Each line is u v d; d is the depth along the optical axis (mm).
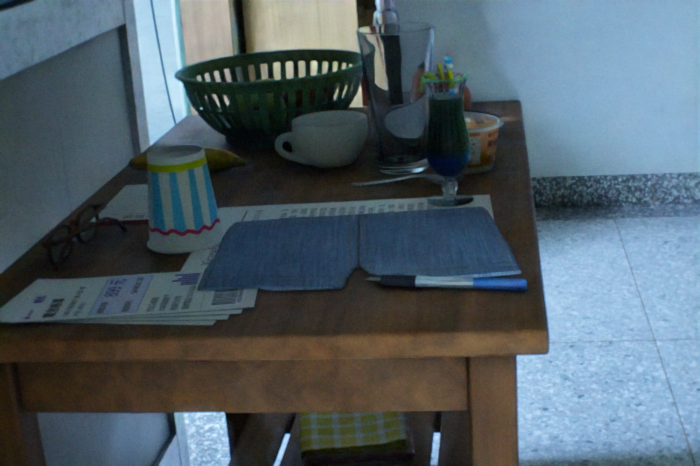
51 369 979
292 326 923
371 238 1116
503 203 1212
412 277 988
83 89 1668
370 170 1381
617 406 2323
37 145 1493
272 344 909
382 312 939
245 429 1811
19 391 990
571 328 2726
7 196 1396
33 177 1478
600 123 3580
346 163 1405
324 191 1305
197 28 2771
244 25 2819
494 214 1177
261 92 1458
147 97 2976
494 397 930
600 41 3501
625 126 3574
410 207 1219
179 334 922
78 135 1644
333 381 952
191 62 2799
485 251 1056
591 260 3173
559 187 3657
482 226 1128
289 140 1395
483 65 3564
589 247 3279
